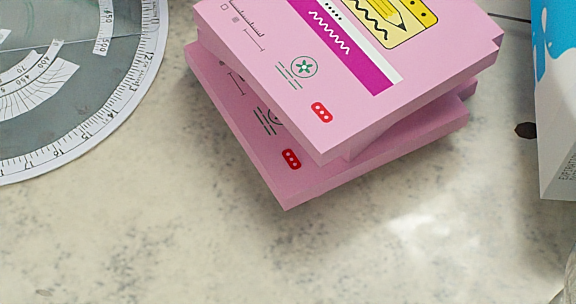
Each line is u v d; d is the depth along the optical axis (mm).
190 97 549
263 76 496
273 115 523
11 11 565
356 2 512
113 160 536
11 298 508
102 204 526
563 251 519
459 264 516
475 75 556
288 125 494
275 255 517
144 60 555
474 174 534
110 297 508
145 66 553
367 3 512
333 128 486
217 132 542
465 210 527
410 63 500
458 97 527
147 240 519
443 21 509
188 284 511
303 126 487
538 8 524
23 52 556
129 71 552
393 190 530
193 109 547
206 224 523
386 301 508
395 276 513
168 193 529
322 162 488
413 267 515
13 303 507
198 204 527
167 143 539
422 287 511
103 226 522
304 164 513
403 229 522
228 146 539
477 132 543
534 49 527
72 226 522
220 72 532
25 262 514
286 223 523
